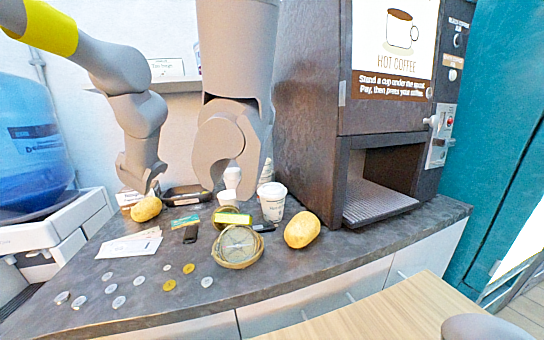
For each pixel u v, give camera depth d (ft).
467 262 1.763
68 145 2.072
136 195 1.899
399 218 1.526
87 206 1.810
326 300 1.216
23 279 1.600
